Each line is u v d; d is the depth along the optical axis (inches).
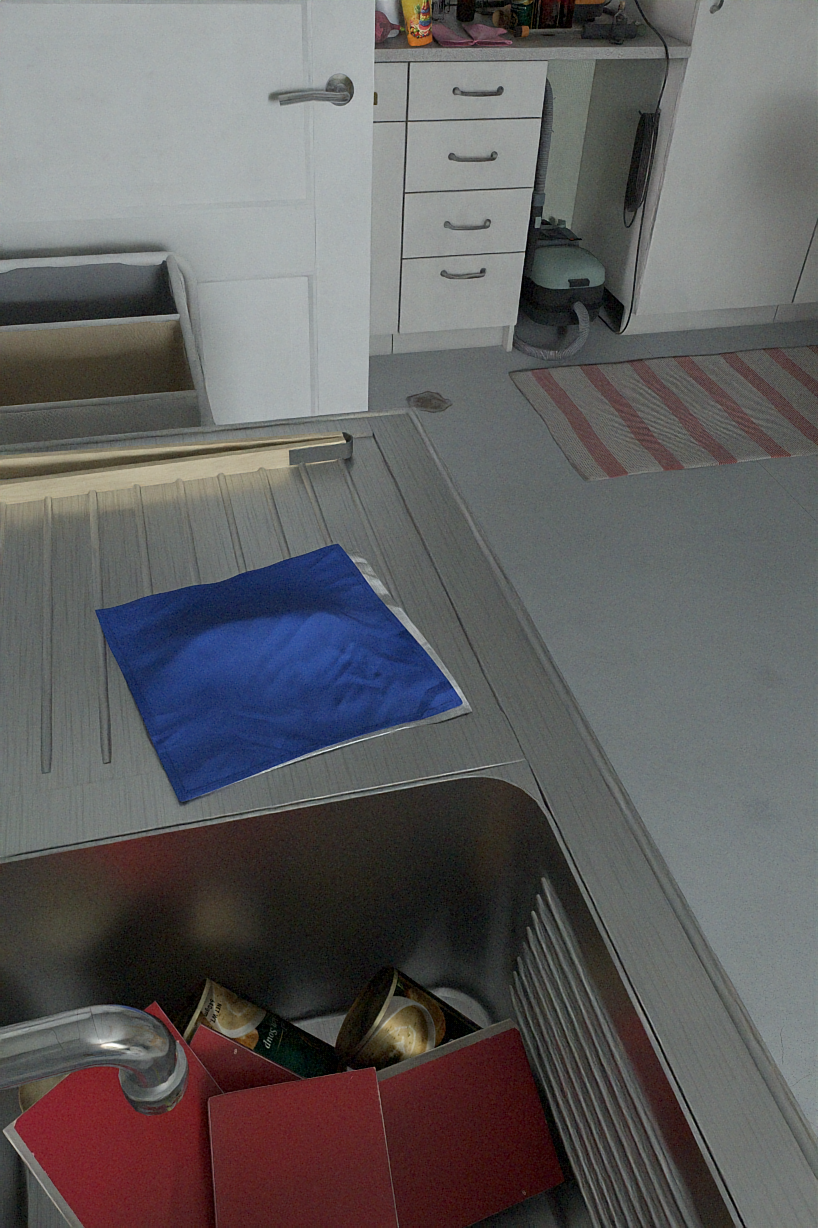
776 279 131.19
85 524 36.37
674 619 88.54
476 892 30.92
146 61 63.51
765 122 116.62
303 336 78.83
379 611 33.10
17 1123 23.78
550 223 139.33
